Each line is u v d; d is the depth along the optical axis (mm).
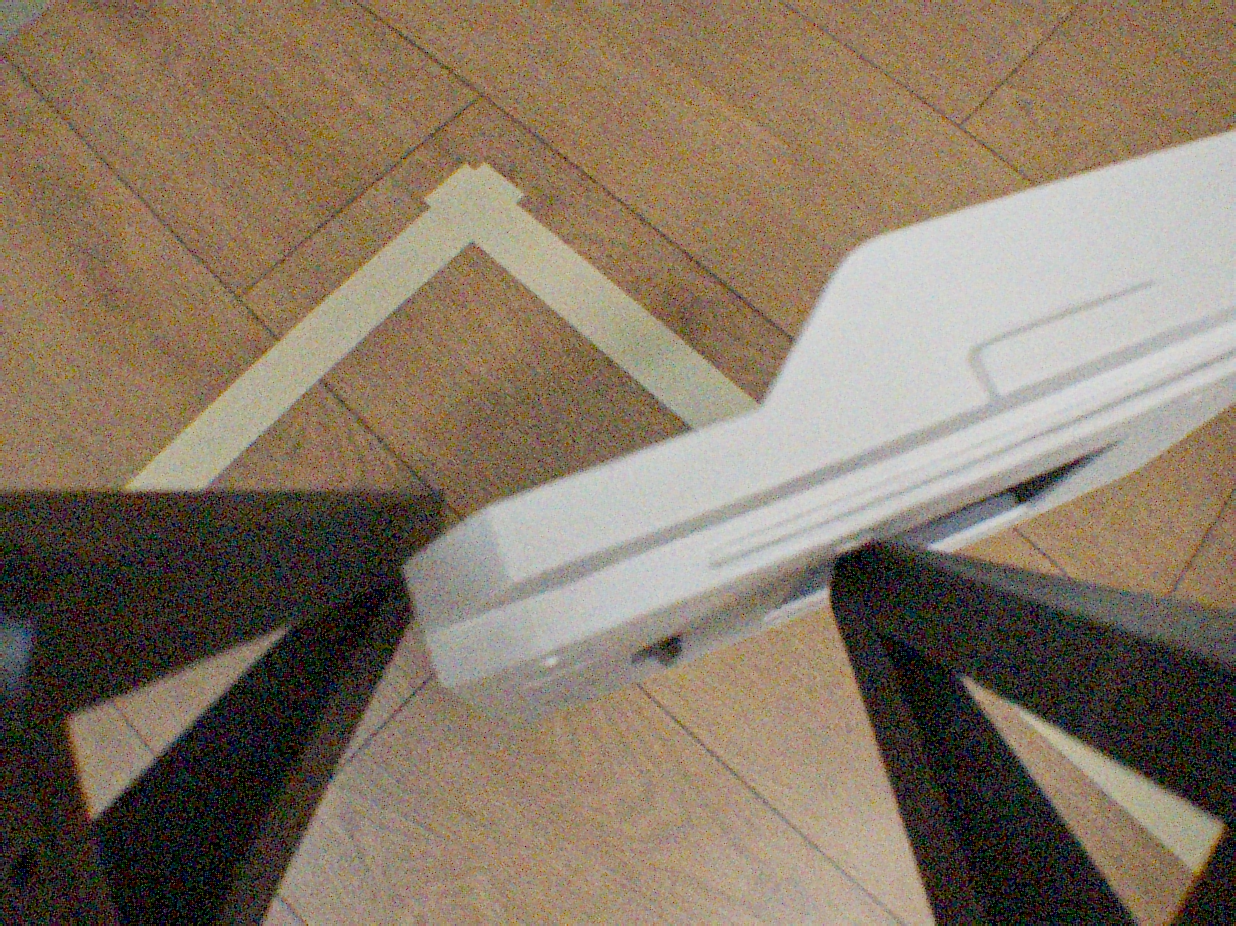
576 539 90
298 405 286
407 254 303
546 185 313
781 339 297
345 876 244
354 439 283
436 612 94
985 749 91
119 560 51
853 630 113
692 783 254
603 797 253
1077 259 102
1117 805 254
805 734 259
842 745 258
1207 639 57
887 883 247
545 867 246
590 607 96
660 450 93
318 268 301
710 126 323
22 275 299
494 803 251
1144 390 108
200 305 296
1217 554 278
